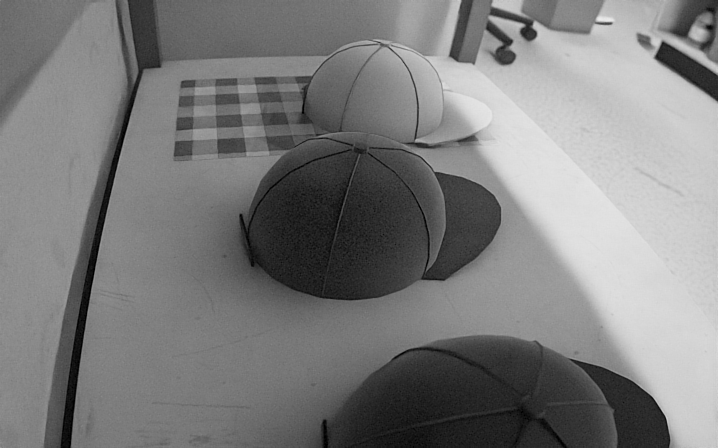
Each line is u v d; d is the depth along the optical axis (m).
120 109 0.681
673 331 0.356
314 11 0.822
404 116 0.559
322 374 0.329
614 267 0.424
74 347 0.386
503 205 0.497
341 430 0.260
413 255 0.375
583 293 0.396
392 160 0.378
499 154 0.579
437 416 0.213
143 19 0.672
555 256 0.435
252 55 0.867
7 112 0.299
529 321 0.371
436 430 0.207
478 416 0.205
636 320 0.369
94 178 0.522
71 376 0.364
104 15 0.586
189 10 0.782
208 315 0.367
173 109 0.628
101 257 0.408
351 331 0.361
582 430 0.196
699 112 1.126
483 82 0.757
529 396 0.205
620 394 0.295
